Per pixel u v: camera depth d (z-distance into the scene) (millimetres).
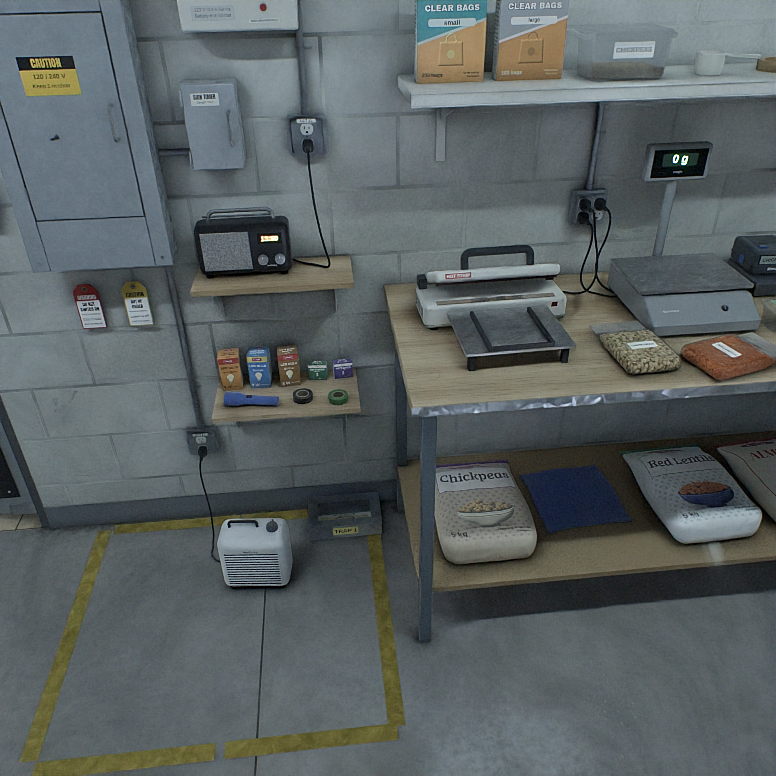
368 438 2499
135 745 1870
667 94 1692
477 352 1697
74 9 1592
